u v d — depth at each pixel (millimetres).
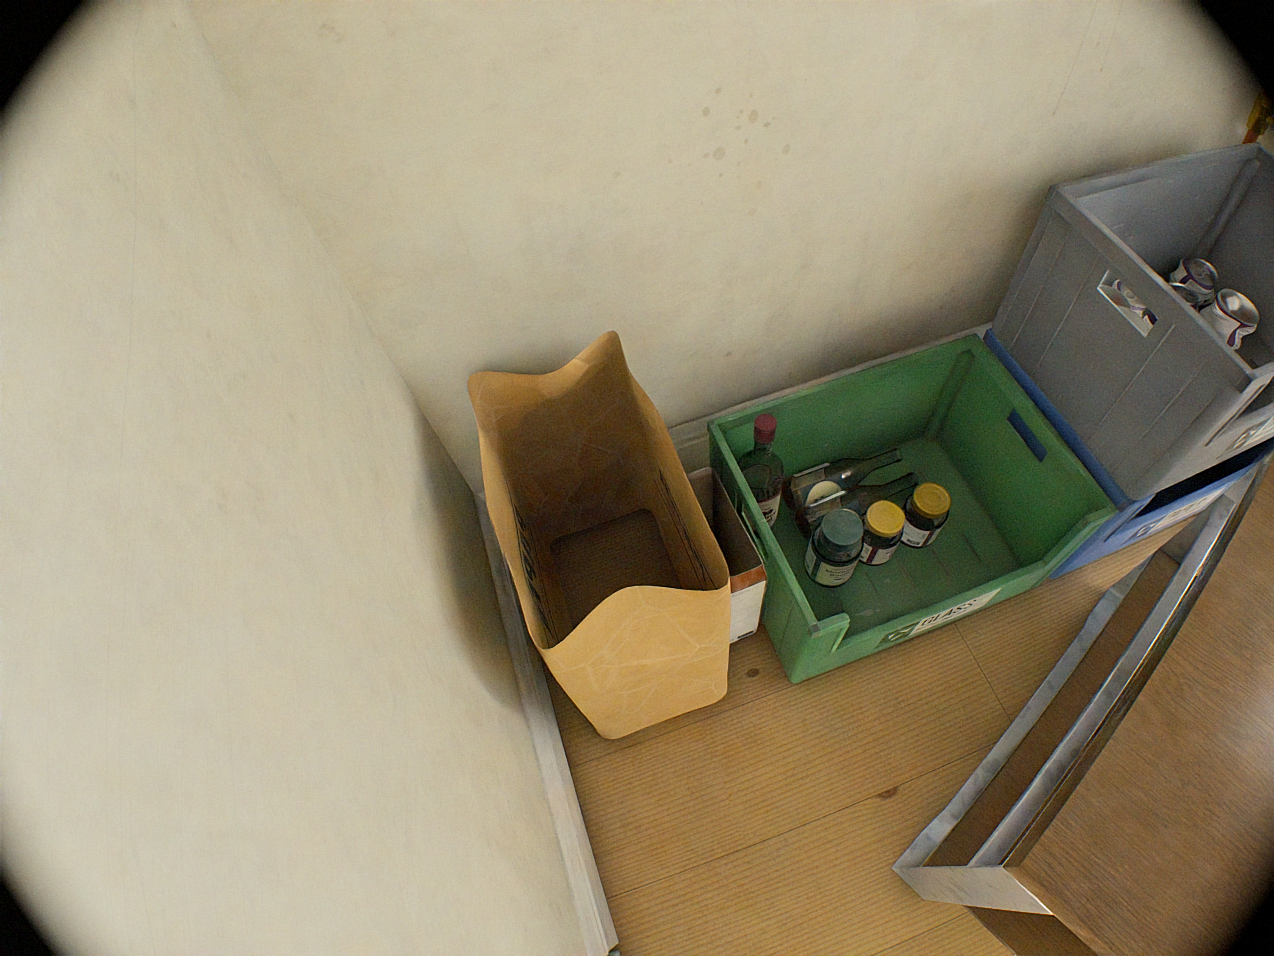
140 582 235
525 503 1047
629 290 836
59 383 219
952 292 1055
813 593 1076
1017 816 606
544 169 663
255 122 528
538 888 638
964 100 744
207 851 217
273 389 422
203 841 218
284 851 264
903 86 706
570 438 973
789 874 876
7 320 196
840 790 925
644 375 981
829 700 993
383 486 601
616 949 848
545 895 653
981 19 656
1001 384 958
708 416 1115
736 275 874
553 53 569
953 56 688
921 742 946
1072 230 763
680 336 936
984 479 1092
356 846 327
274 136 544
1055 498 927
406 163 609
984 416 1036
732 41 608
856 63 665
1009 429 984
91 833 169
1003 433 1001
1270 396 875
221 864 222
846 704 987
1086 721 643
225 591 293
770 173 754
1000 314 950
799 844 894
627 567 1143
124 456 248
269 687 302
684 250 810
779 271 893
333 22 486
